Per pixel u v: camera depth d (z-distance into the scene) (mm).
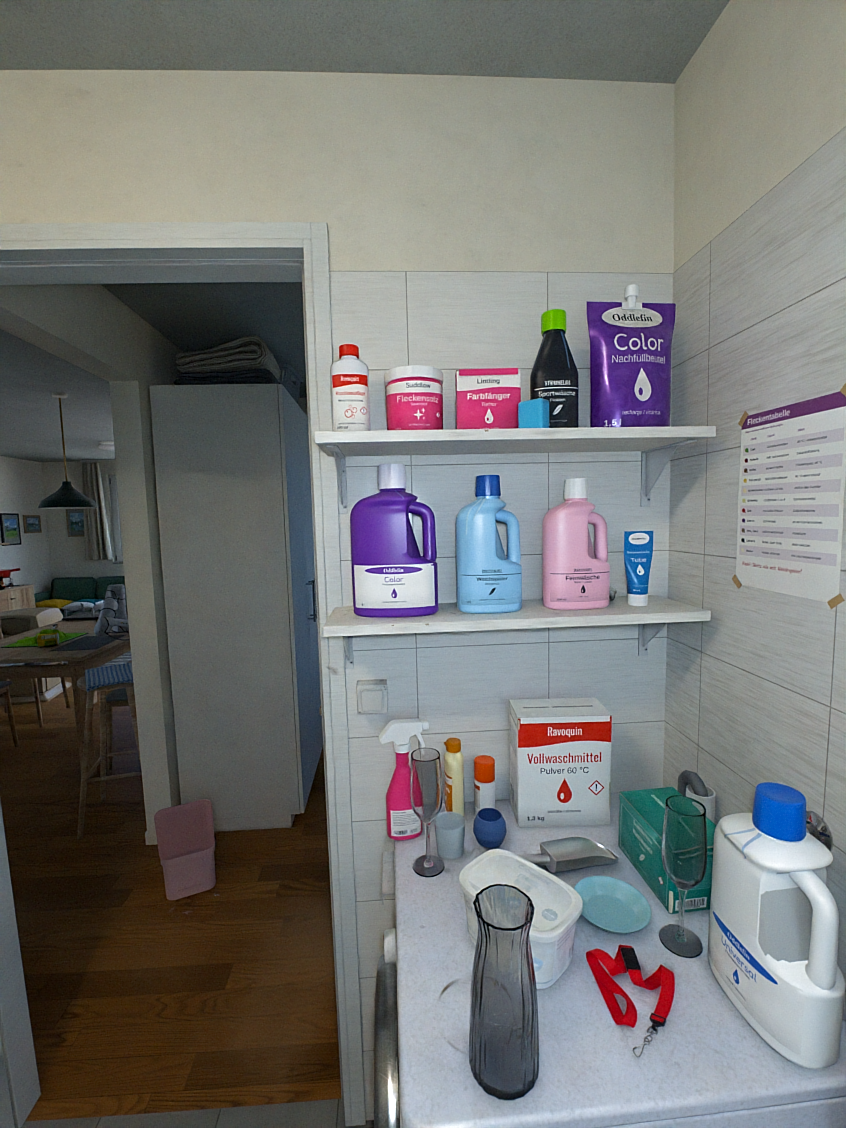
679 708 1087
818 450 711
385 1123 678
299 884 2014
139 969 1633
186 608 2262
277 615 2291
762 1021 577
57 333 1573
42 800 2669
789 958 562
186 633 2273
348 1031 1163
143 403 2136
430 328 1035
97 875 2084
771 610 813
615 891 815
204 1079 1298
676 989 649
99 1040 1402
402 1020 621
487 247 1029
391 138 998
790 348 755
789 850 572
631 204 1039
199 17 858
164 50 918
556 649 1116
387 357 1035
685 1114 522
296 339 2457
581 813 1003
